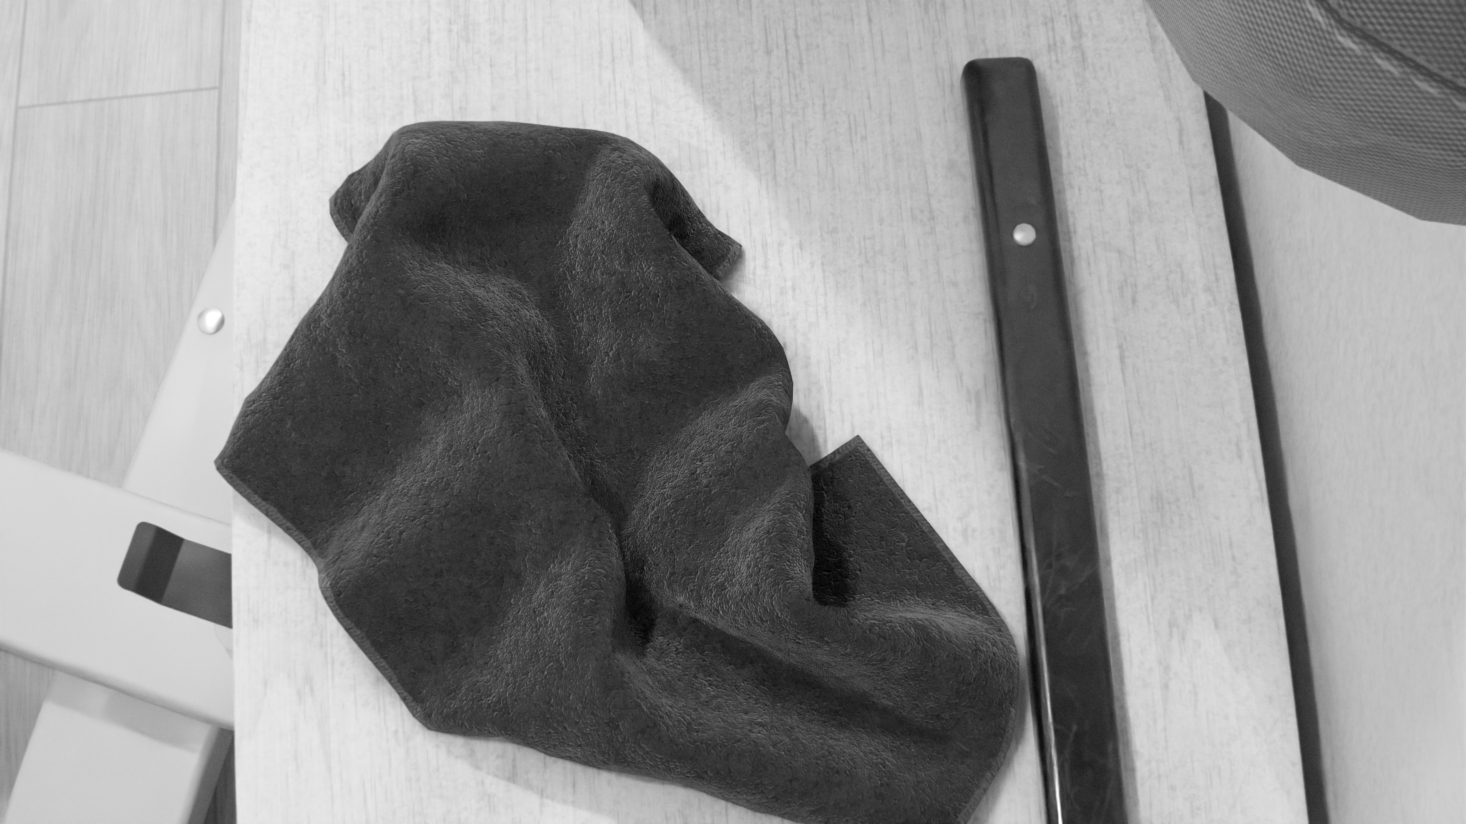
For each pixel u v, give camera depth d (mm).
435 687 659
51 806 1291
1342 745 669
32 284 1567
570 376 689
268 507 677
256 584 677
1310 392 688
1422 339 574
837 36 740
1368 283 619
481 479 654
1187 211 719
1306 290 685
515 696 643
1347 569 657
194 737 1307
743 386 675
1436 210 184
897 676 641
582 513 650
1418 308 576
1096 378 700
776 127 729
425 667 661
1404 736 605
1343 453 656
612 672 629
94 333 1554
